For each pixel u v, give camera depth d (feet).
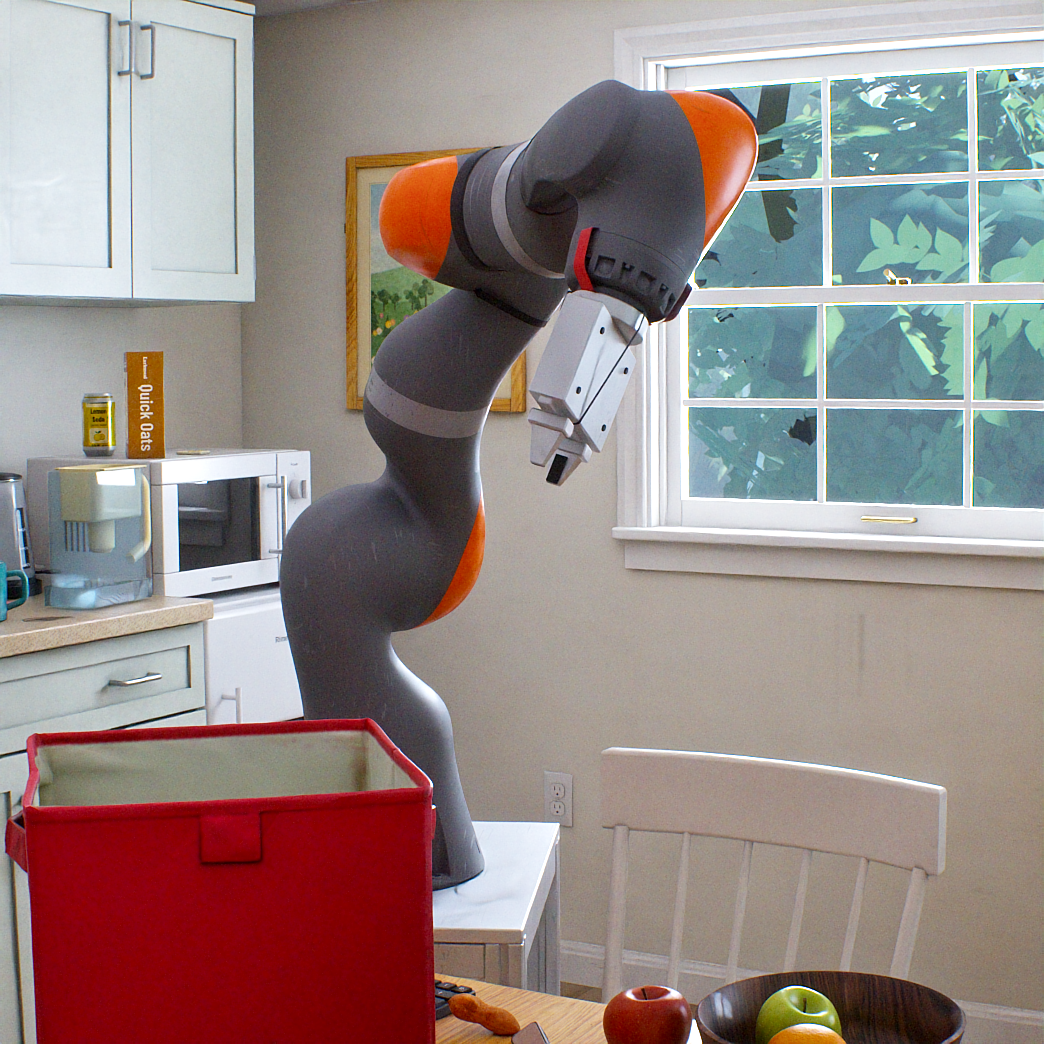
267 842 4.081
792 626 12.170
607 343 5.013
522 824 7.817
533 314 6.439
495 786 13.431
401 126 13.445
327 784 4.991
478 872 7.022
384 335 13.589
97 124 11.358
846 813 6.307
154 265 11.874
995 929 11.587
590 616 12.935
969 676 11.575
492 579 13.320
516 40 12.909
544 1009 5.426
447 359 6.454
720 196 5.066
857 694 11.969
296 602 6.814
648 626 12.710
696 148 4.993
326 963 4.133
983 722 11.547
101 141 11.397
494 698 13.382
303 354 14.034
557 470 5.079
